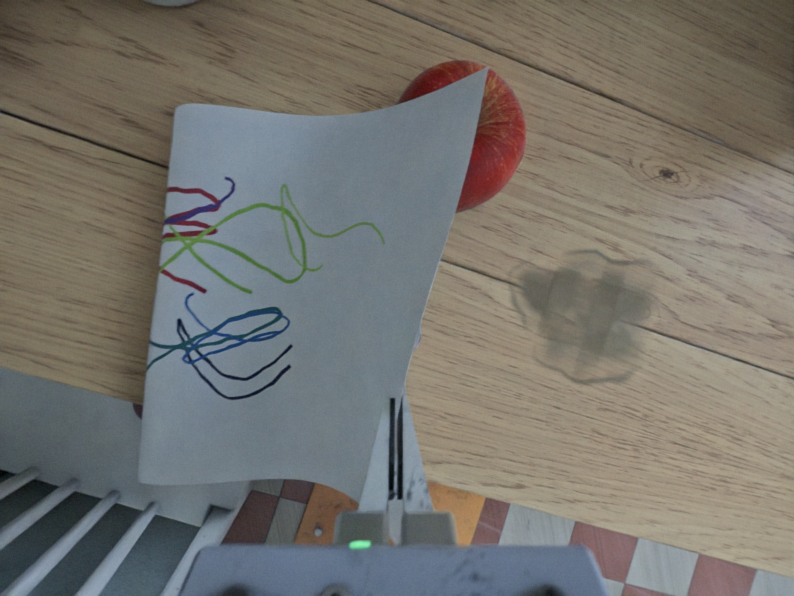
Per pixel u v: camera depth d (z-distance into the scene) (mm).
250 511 967
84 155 225
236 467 219
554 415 261
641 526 269
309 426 220
